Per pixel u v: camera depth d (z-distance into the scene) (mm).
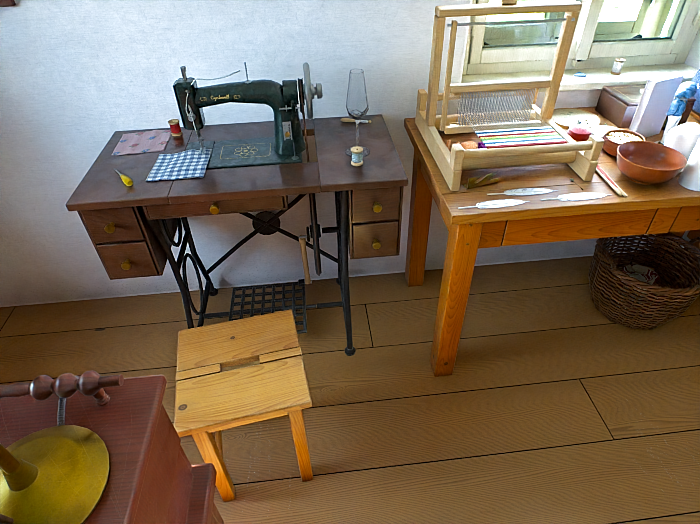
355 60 1488
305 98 1303
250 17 1375
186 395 1105
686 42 1674
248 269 2001
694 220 1320
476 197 1220
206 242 1886
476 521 1290
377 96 1572
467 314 1899
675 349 1737
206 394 1106
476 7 1222
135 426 471
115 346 1806
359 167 1318
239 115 1563
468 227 1234
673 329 1813
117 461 443
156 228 1354
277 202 1296
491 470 1400
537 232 1285
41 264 1867
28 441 439
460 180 1226
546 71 1679
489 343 1779
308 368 1706
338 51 1465
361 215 1355
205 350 1210
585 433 1485
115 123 1534
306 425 1529
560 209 1184
